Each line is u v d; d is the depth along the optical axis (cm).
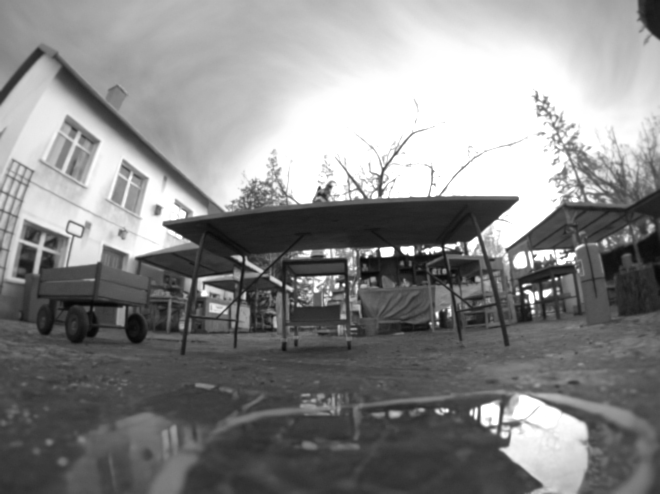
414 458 24.3
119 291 148.4
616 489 9.3
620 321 104.8
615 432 16.5
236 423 35.5
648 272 117.6
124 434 25.3
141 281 171.2
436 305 442.2
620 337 65.5
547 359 62.6
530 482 15.0
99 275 131.4
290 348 198.4
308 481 20.9
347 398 52.7
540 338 117.4
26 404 23.1
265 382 69.9
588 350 60.8
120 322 546.1
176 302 444.8
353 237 168.1
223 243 156.2
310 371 89.8
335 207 125.1
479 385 51.3
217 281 958.3
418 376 70.4
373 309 448.7
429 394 50.4
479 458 21.6
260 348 192.0
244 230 148.8
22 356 52.2
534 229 519.4
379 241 177.4
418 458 24.2
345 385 65.7
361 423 37.2
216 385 62.5
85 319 120.6
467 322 500.8
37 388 31.3
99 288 131.1
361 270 537.0
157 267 697.5
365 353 145.9
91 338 167.5
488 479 17.4
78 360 68.7
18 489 8.0
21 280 296.2
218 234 146.7
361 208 126.8
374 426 35.5
